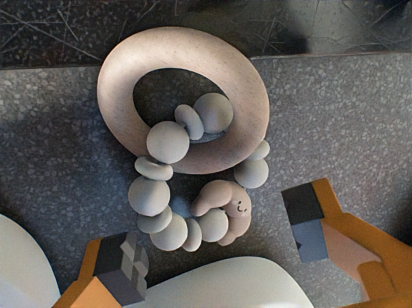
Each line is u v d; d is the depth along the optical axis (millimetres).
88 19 122
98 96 128
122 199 160
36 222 153
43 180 146
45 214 153
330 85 168
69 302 108
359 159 192
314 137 177
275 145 173
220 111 134
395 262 85
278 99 163
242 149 131
